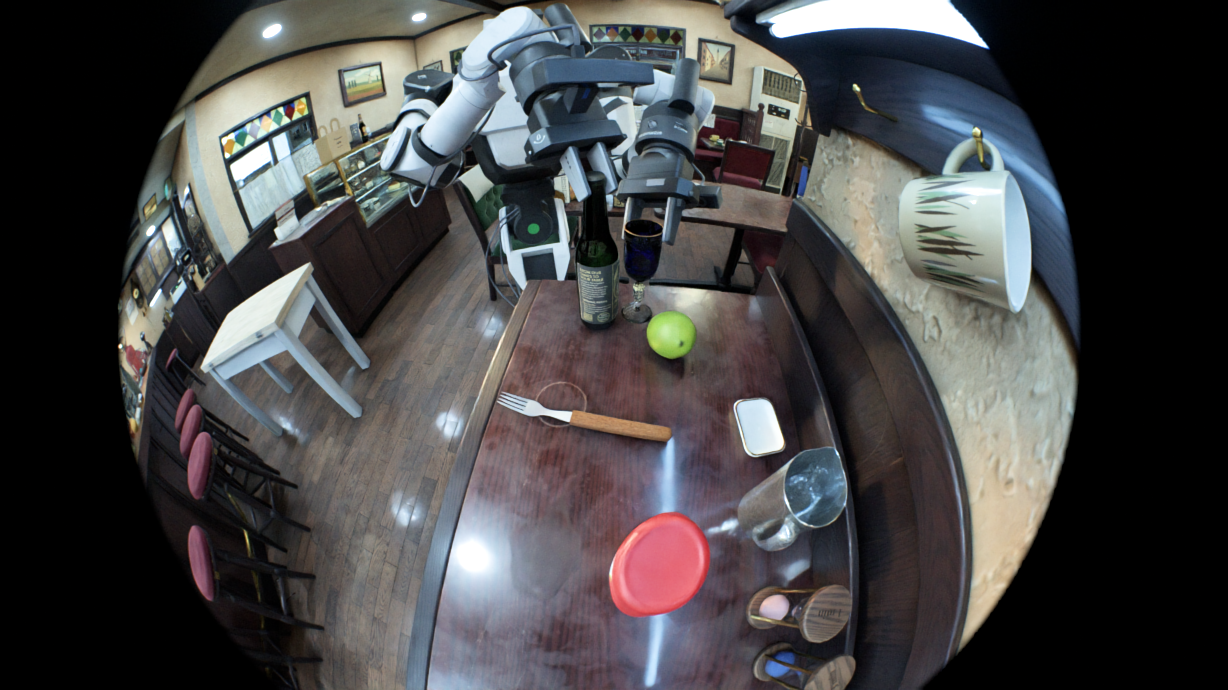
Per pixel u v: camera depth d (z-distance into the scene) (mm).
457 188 1278
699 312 482
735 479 293
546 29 171
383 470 1049
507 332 457
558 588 218
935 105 69
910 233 106
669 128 329
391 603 628
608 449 328
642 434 323
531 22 209
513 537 255
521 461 317
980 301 85
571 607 204
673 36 2335
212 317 1038
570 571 232
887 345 192
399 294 1942
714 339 440
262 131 908
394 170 347
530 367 411
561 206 744
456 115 302
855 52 130
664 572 123
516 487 295
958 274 75
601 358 420
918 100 86
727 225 1226
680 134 332
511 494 289
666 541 136
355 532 812
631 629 186
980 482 56
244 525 388
